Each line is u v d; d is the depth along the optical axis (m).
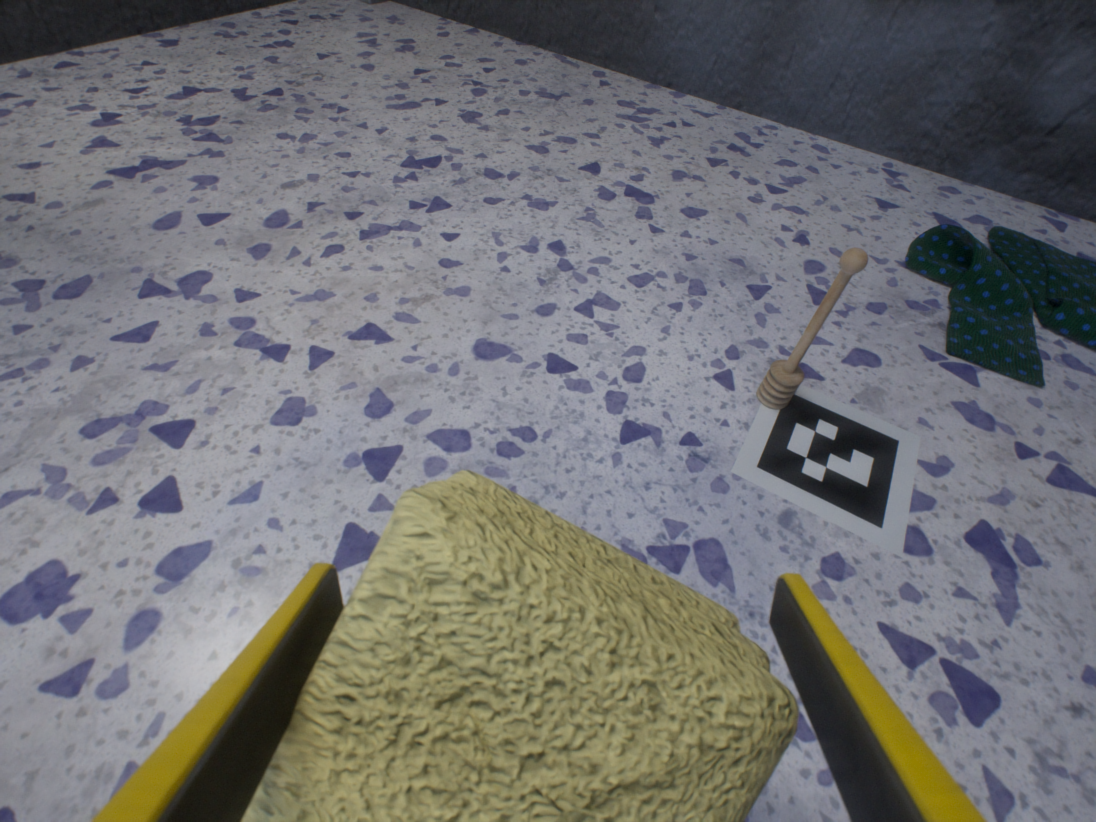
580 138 0.562
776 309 0.402
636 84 0.676
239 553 0.248
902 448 0.324
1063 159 0.521
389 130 0.537
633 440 0.310
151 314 0.343
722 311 0.395
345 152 0.500
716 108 0.647
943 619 0.256
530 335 0.360
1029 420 0.348
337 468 0.282
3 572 0.234
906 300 0.423
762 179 0.537
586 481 0.290
